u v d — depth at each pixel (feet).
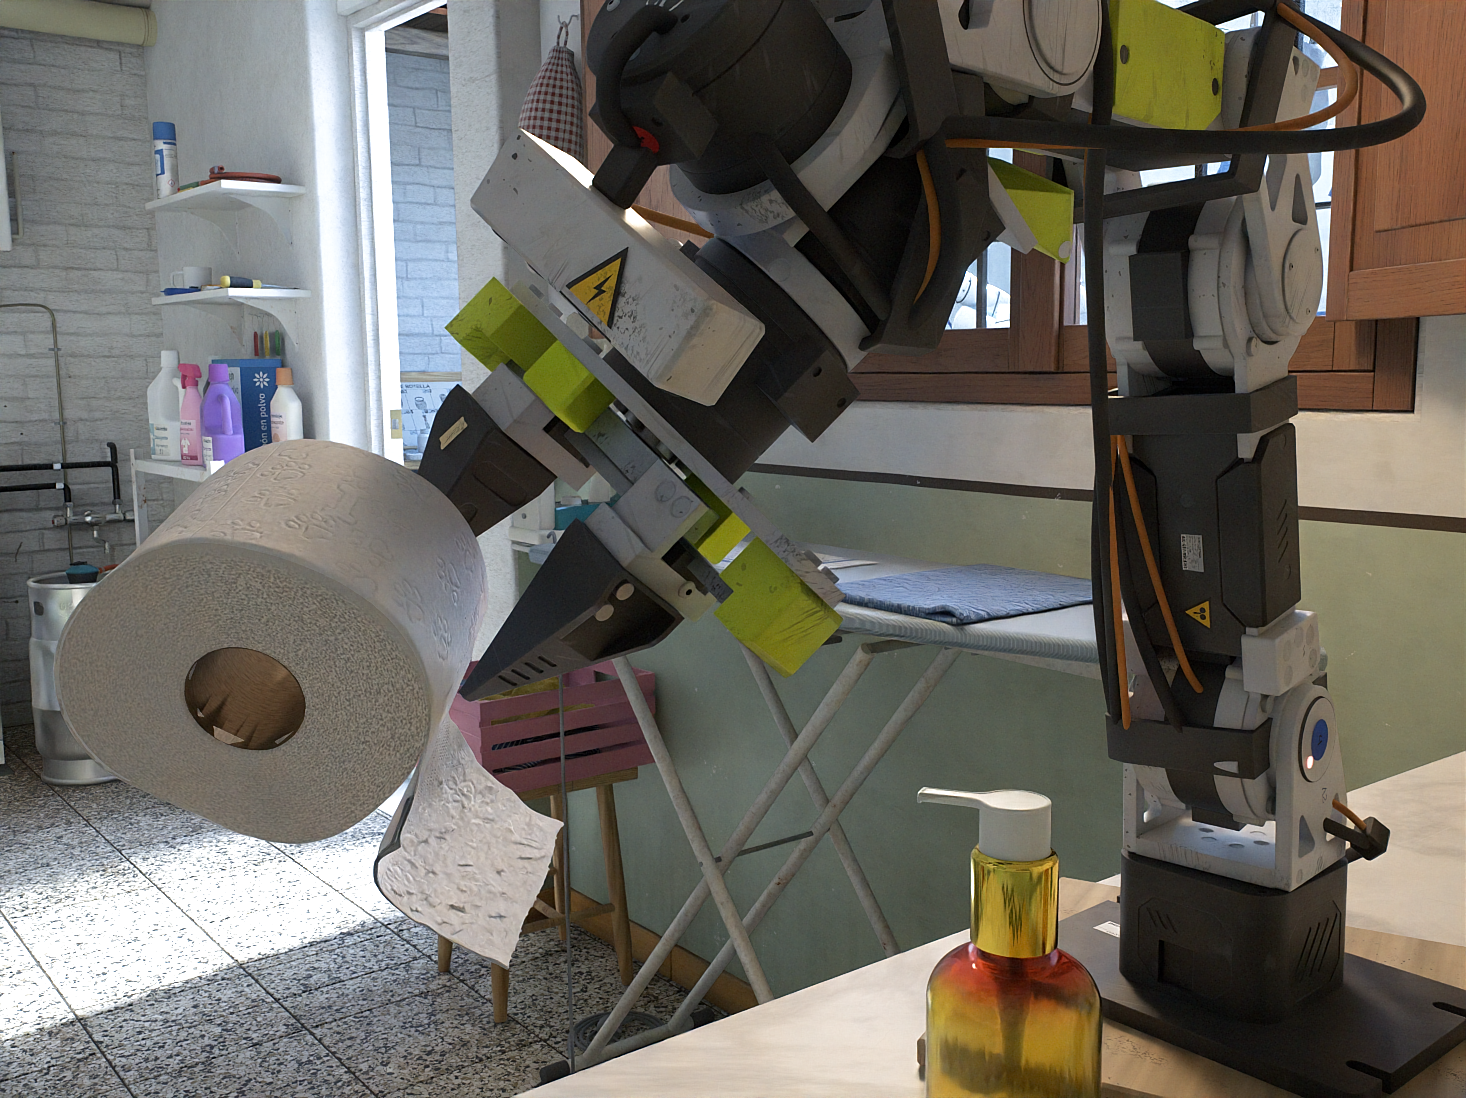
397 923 10.001
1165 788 2.076
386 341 12.891
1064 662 5.151
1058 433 6.225
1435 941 2.469
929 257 1.270
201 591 1.141
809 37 1.186
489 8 9.132
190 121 14.840
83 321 15.718
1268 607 1.920
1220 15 1.780
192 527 1.151
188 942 9.737
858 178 1.252
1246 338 1.829
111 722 1.200
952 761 6.917
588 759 8.546
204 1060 8.094
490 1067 7.949
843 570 6.389
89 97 15.568
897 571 6.347
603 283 1.151
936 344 1.345
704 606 1.332
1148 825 2.172
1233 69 1.693
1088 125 1.238
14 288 15.293
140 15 15.299
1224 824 2.087
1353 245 4.941
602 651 1.306
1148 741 2.024
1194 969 2.071
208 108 14.375
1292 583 1.972
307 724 1.192
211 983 9.100
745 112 1.178
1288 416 1.908
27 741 15.033
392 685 1.172
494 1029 8.398
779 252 1.295
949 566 6.485
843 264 1.262
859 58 1.246
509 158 1.233
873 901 6.919
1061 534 6.259
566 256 1.179
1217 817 2.091
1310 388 5.285
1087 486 6.123
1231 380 1.995
